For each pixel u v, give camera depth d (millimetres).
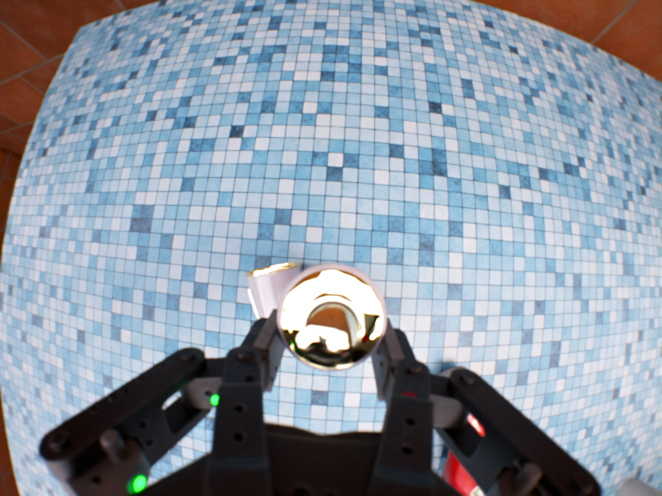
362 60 276
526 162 258
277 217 254
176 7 301
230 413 56
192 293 246
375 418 228
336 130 264
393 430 54
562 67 278
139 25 300
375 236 250
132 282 248
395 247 249
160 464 222
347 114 267
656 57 275
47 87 482
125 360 238
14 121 583
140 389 62
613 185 254
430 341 237
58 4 272
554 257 244
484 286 242
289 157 261
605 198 252
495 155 259
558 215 250
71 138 275
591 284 239
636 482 185
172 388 67
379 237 250
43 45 348
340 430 227
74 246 255
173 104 274
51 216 261
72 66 296
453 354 235
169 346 240
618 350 226
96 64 292
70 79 292
